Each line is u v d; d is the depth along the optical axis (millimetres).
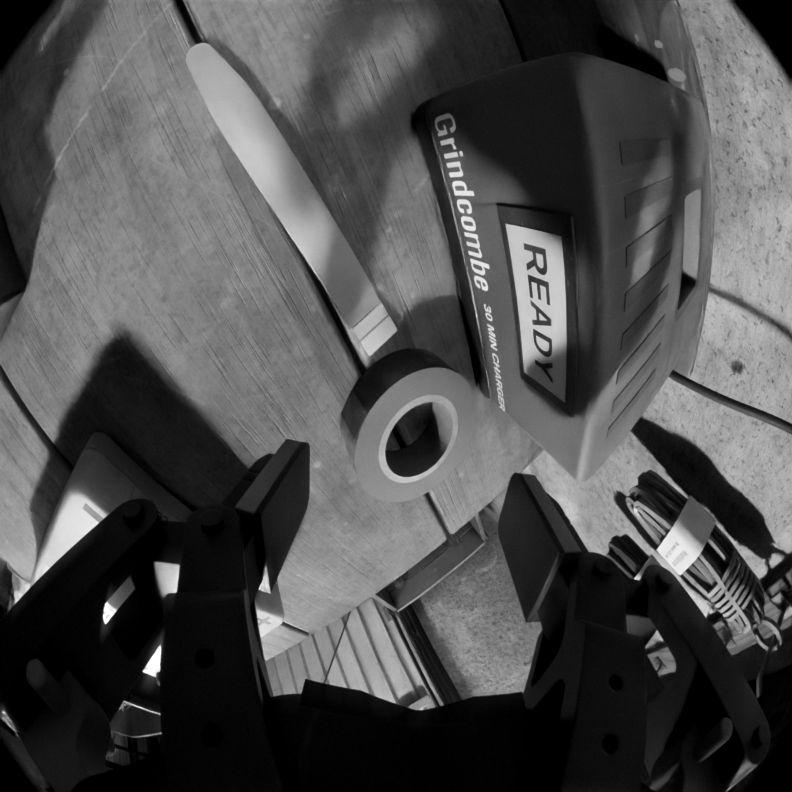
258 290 97
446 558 1242
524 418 128
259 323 103
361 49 70
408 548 205
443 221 110
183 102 56
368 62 74
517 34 81
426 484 150
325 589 187
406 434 157
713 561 165
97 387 79
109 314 73
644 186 51
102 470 76
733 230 100
